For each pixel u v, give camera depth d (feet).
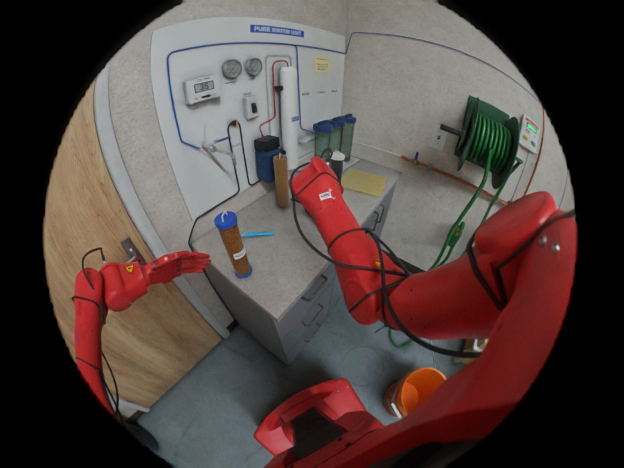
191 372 3.700
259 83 2.359
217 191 2.709
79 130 0.821
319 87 3.333
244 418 3.111
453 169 3.606
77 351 0.450
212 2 1.024
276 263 2.494
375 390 3.599
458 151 3.301
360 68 3.483
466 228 4.072
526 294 0.168
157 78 1.304
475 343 3.035
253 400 3.432
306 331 3.594
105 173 1.362
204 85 1.706
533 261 0.217
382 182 3.958
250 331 4.122
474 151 2.284
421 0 1.428
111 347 1.860
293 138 3.104
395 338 4.463
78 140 0.873
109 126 1.145
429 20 1.853
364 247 1.169
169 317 2.823
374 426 0.640
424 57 2.579
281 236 2.831
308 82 3.055
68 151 0.787
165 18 0.753
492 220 0.478
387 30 2.563
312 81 3.113
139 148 1.593
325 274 2.941
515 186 2.788
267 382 3.752
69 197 1.017
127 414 1.981
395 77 3.211
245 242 2.740
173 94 1.566
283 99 2.660
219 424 2.917
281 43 2.171
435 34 2.055
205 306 3.424
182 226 2.500
